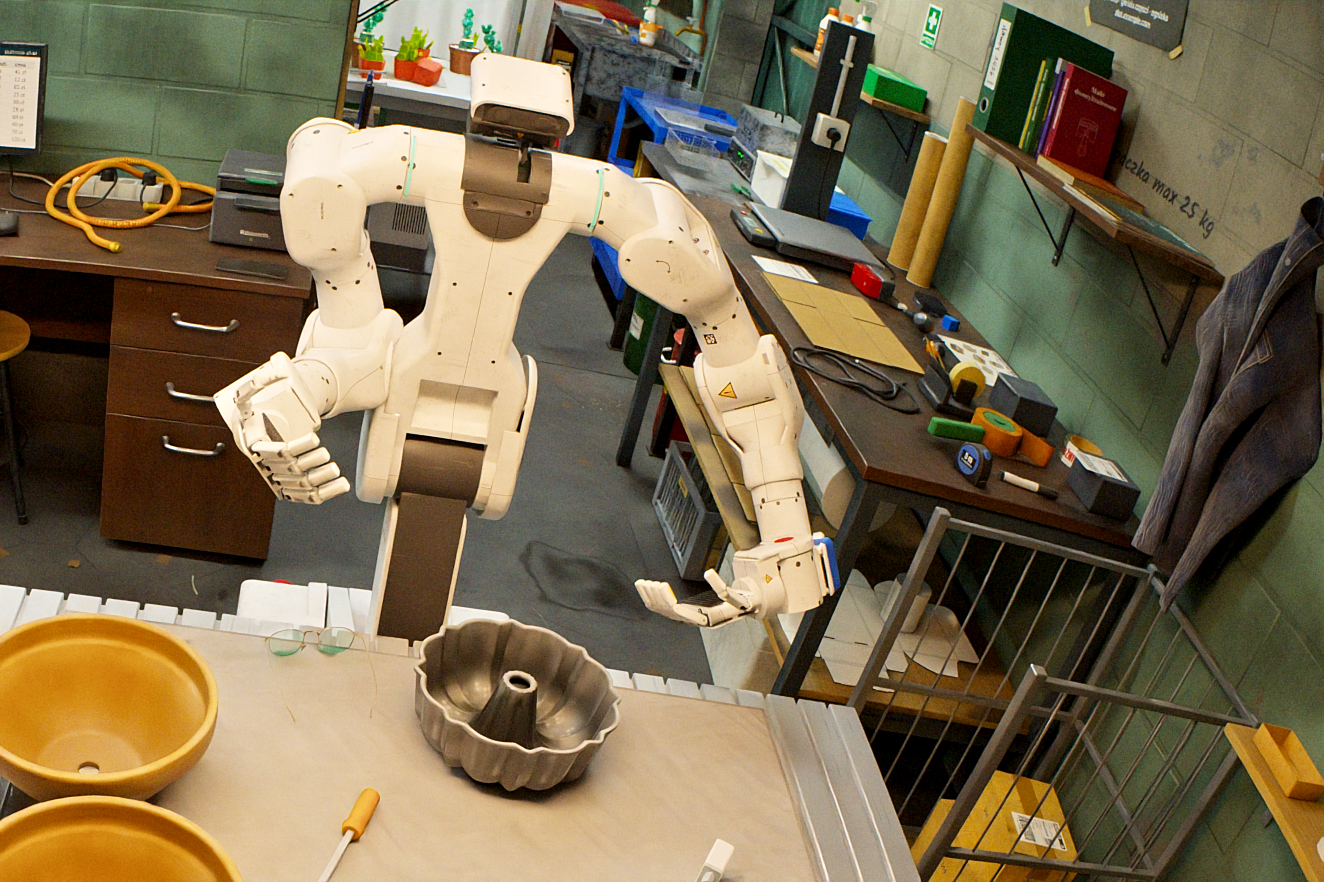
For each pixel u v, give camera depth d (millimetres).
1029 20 2054
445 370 1675
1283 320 1506
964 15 2752
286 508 3317
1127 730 2089
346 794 1505
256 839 1433
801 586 1620
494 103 1372
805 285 2720
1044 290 2462
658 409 3916
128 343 2725
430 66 3728
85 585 2959
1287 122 1506
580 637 3034
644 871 1461
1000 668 2541
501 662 1676
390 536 1857
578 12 5866
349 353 1674
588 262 5229
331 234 1541
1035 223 2487
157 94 2914
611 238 1515
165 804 1458
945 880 2266
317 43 2802
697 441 3151
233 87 2891
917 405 2256
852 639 2530
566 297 4832
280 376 1232
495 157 1458
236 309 2656
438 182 1473
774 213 3035
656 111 4327
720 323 1617
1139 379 2088
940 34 2907
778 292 2633
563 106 1374
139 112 2947
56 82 2903
